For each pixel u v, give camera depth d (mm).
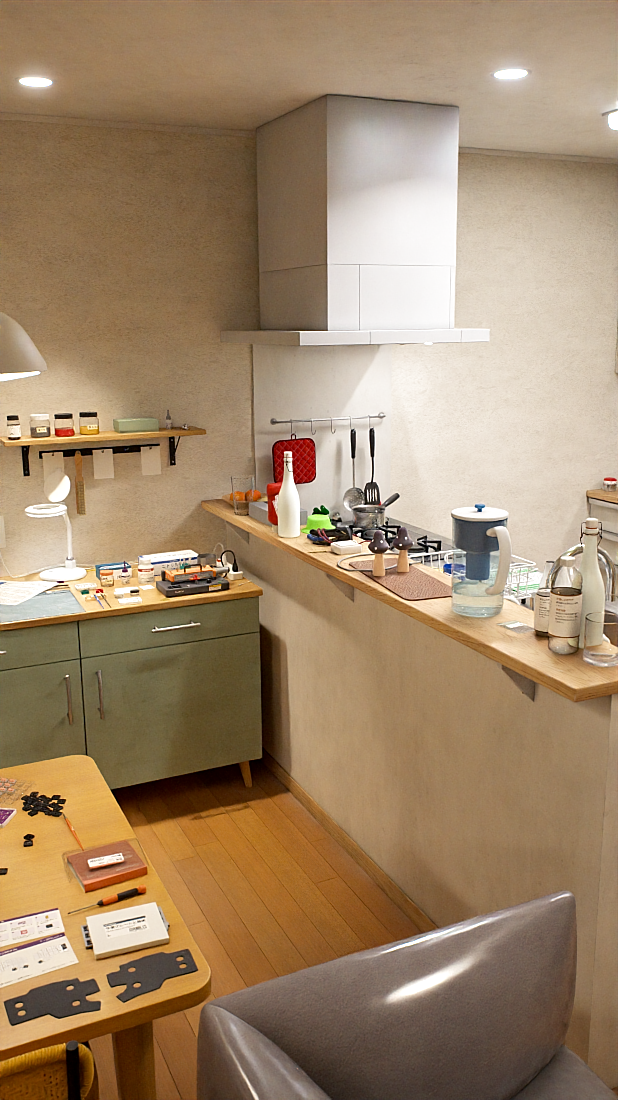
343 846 3183
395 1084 1409
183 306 3682
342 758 3136
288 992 1446
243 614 3399
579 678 1927
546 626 2167
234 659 3421
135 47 2518
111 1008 1418
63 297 3491
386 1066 1411
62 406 3568
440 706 2541
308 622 3272
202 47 2524
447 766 2540
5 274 3393
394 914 2831
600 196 4387
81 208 3455
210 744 3449
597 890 2035
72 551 3694
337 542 2998
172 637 3303
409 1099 1415
